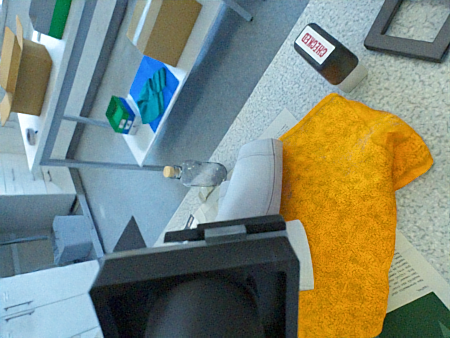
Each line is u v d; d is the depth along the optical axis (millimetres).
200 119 1844
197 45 1511
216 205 425
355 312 249
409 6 262
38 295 2110
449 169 234
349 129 283
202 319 104
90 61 2786
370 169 251
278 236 143
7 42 1307
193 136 1887
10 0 2176
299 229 263
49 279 2235
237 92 1621
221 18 1749
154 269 126
